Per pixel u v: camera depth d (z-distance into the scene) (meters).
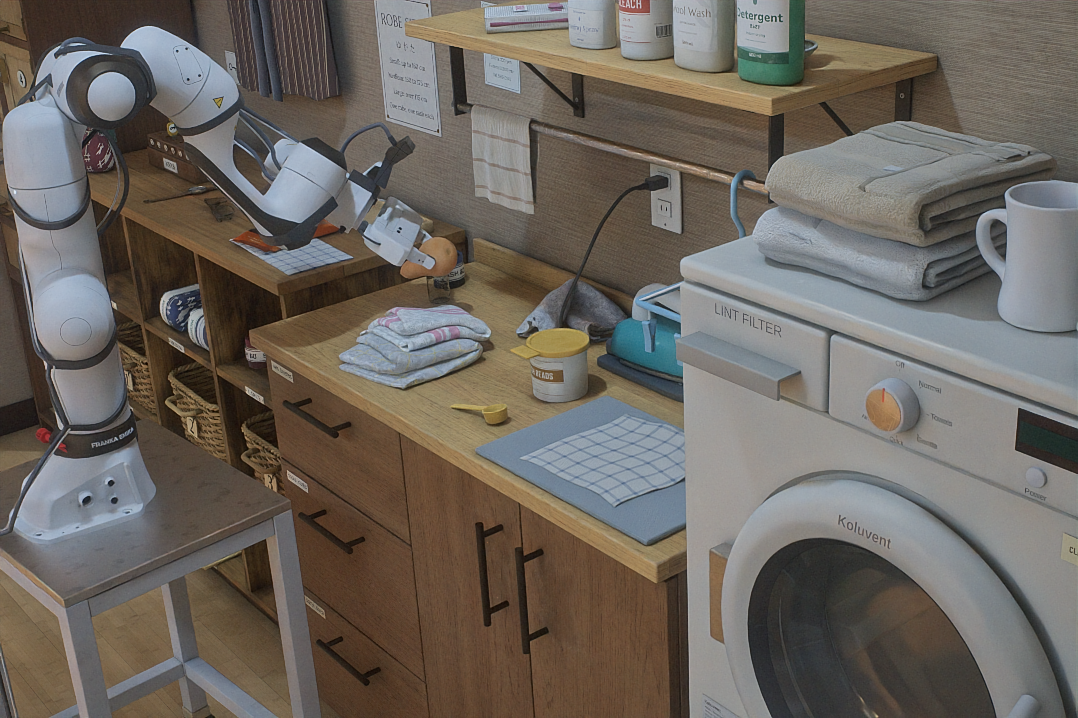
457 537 2.204
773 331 1.502
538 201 2.635
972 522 1.370
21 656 3.175
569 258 2.610
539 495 1.948
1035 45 1.737
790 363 1.495
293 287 2.636
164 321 3.247
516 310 2.568
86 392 2.199
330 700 2.807
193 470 2.406
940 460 1.373
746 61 1.754
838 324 1.428
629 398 2.210
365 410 2.279
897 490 1.447
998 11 1.764
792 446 1.538
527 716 2.192
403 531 2.344
